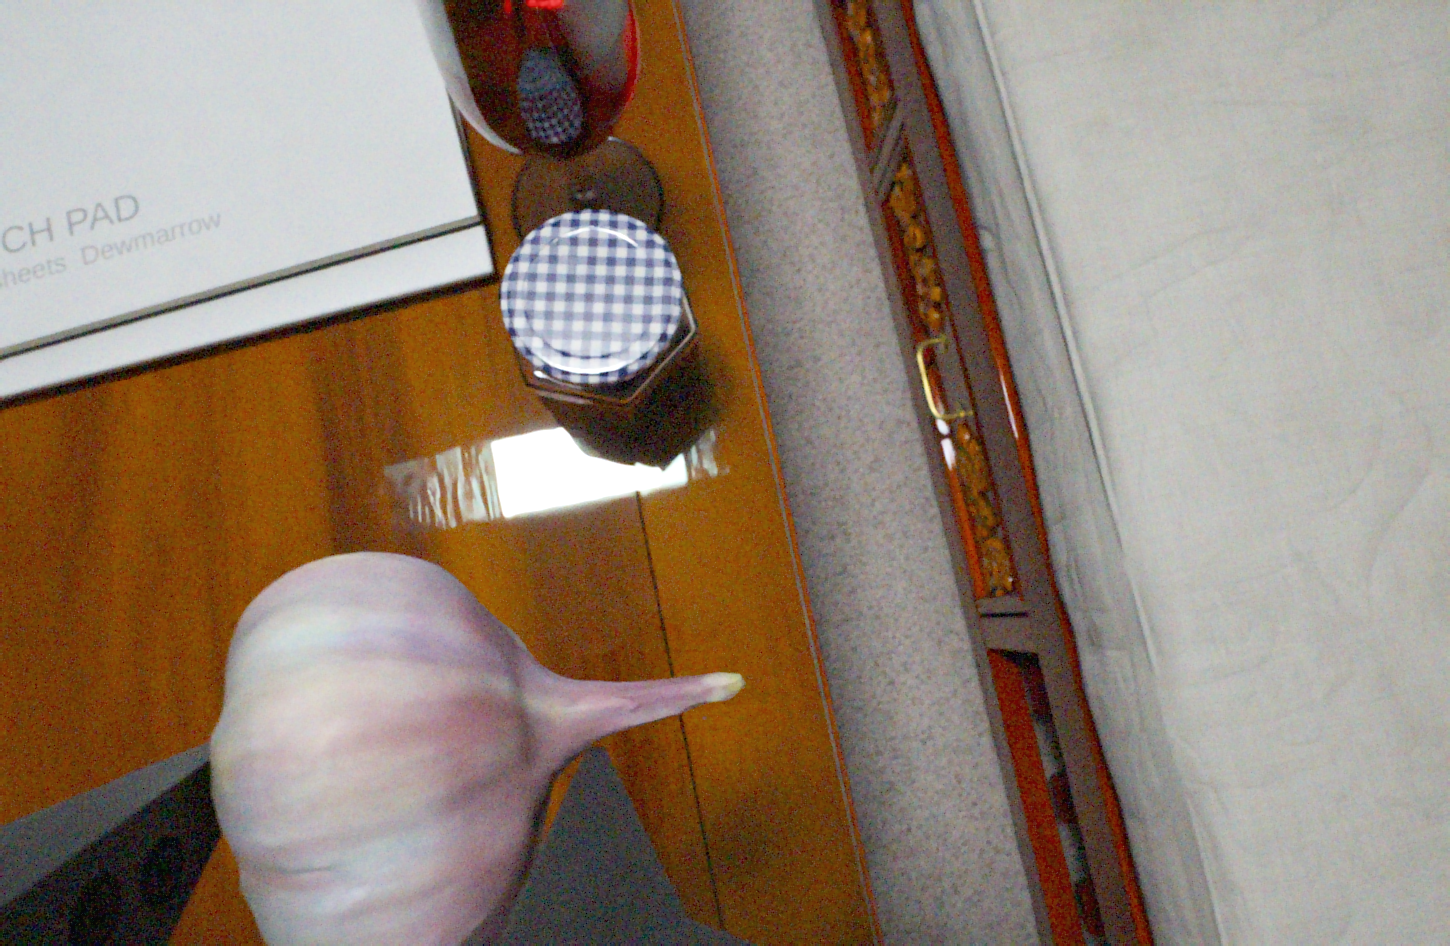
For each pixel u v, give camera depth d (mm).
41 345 439
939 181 752
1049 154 607
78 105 450
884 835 944
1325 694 545
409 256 448
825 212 1045
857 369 1017
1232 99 604
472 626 124
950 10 657
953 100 683
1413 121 602
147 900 112
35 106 450
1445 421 580
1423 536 566
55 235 440
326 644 113
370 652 113
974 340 746
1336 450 571
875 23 841
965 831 944
